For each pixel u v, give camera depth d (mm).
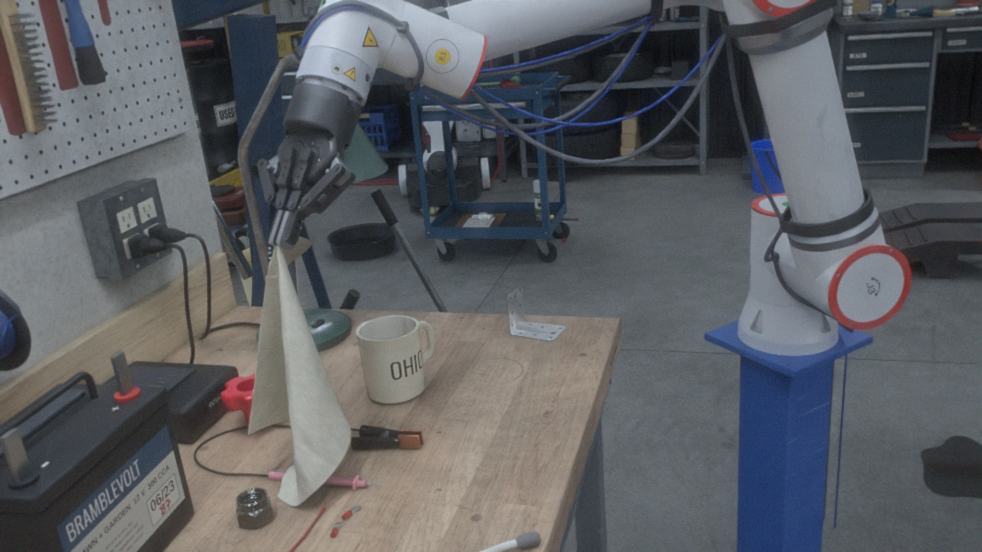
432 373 1219
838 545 2145
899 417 2667
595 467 1391
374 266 4393
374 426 1067
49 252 1142
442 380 1197
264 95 1238
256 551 879
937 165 5261
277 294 945
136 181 1263
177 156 1396
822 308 1145
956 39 4705
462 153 5847
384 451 1037
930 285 3586
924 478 2368
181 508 921
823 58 1015
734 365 3074
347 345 1333
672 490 2415
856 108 4953
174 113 1355
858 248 1095
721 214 4715
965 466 2403
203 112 6107
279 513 937
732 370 3041
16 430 730
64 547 750
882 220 4027
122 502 826
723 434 2660
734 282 3794
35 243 1119
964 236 3608
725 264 4007
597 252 4308
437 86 995
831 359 1278
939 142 5001
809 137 1047
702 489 2407
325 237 4931
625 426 2752
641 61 5420
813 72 1014
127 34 1249
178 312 1374
